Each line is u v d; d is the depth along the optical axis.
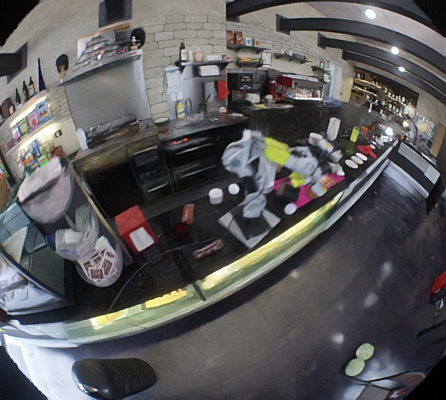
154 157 1.799
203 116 2.056
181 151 1.795
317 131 3.259
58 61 0.676
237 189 0.858
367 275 1.268
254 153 0.473
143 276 0.551
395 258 1.316
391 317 0.816
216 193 0.820
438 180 1.445
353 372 0.493
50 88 0.851
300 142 1.358
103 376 0.300
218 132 1.894
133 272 0.558
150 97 1.694
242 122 1.970
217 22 1.369
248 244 0.652
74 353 0.594
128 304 0.460
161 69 1.534
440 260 0.956
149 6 0.867
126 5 0.708
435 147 1.736
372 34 0.798
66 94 1.048
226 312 1.193
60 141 1.294
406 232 1.553
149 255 0.620
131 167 1.609
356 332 0.861
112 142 1.369
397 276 1.138
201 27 1.348
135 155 1.491
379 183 2.423
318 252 1.567
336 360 0.714
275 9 1.600
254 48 1.951
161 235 0.695
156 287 0.523
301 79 2.303
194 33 1.380
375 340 0.711
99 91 1.298
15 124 0.652
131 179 1.667
